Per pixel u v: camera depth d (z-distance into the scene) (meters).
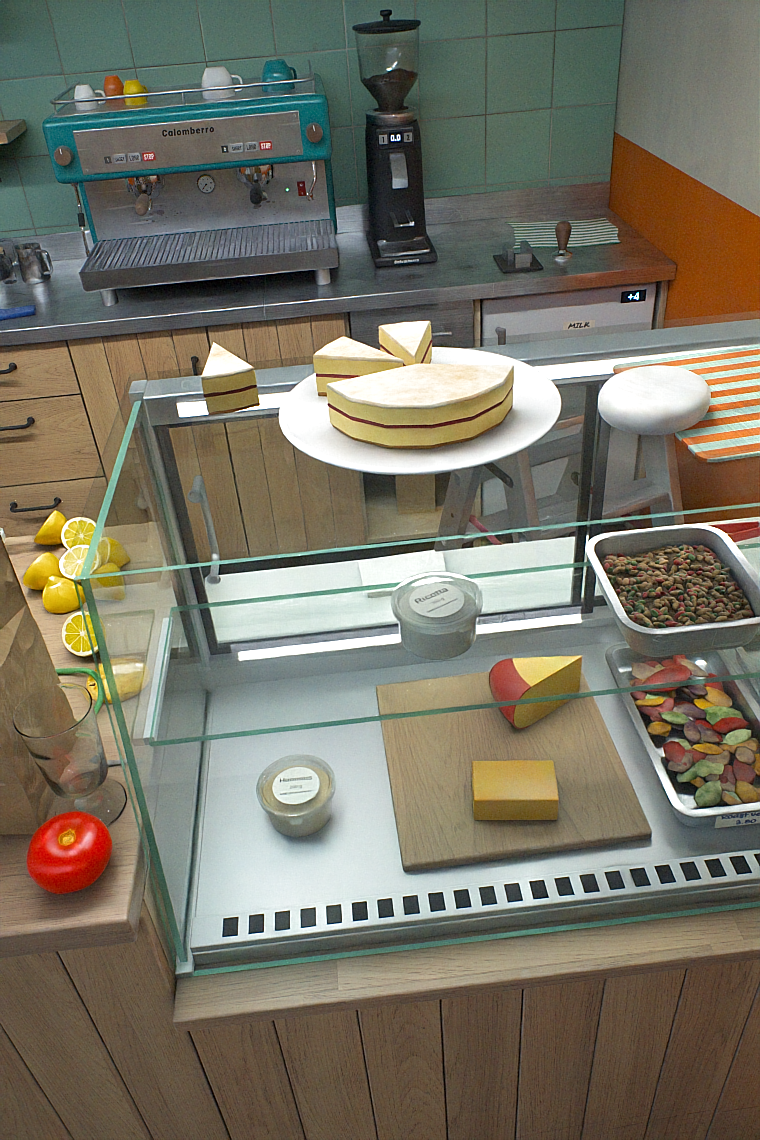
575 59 2.577
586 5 2.501
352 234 2.781
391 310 2.364
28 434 2.477
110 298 2.375
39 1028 1.005
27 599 1.287
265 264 2.311
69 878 0.848
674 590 0.979
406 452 0.854
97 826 0.883
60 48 2.447
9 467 2.531
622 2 2.504
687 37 2.137
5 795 0.905
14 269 2.724
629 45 2.511
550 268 2.384
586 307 2.439
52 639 1.208
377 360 0.926
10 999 0.965
